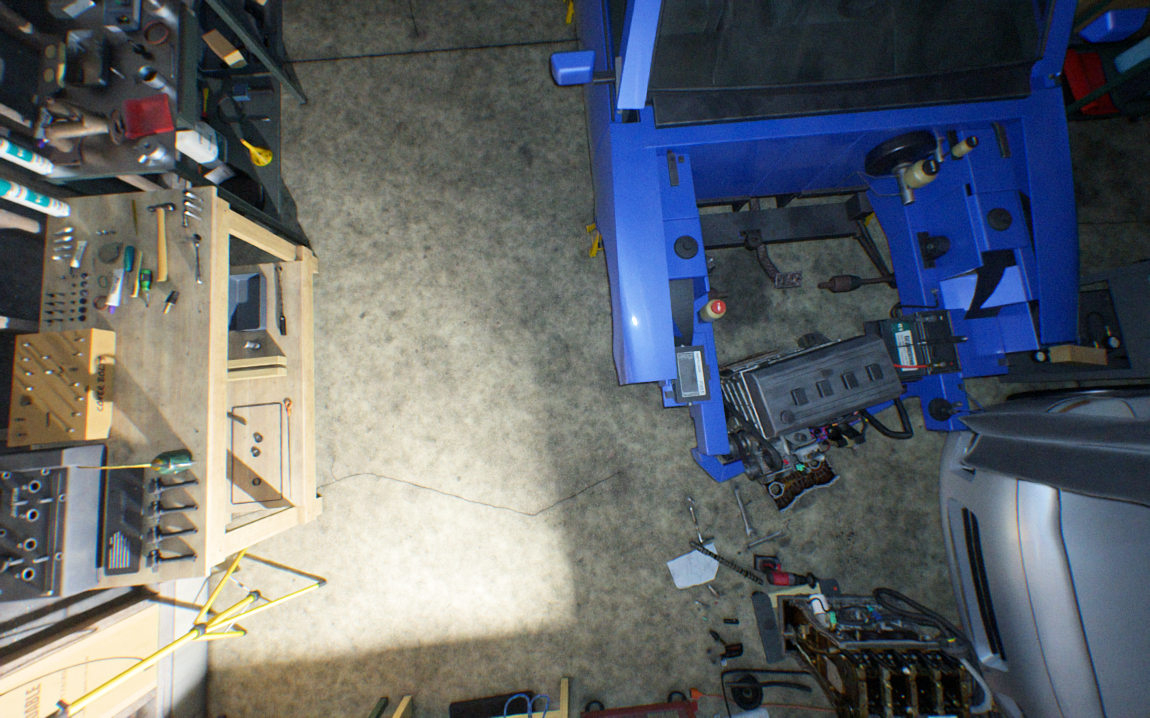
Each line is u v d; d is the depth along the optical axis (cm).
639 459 233.3
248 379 215.0
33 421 147.1
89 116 155.6
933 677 154.3
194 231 165.1
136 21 168.5
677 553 227.0
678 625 222.2
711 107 140.8
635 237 143.3
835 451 235.1
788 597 200.9
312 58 263.8
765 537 228.6
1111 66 253.7
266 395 214.1
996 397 240.2
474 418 235.3
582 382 238.7
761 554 227.4
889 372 146.5
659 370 144.1
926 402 172.5
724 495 231.3
